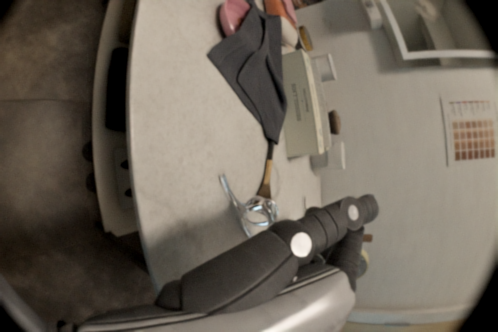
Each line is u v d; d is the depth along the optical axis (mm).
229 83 262
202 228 211
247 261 81
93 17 632
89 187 666
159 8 168
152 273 156
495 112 233
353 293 77
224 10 229
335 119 504
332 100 607
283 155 393
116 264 725
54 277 473
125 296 720
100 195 560
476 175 310
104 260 683
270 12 374
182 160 196
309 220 106
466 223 328
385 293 499
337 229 106
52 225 522
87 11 596
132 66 151
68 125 608
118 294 694
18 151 426
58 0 449
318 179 615
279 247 89
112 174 602
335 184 625
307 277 82
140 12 150
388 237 513
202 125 221
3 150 369
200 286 71
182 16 196
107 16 541
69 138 613
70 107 611
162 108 178
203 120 222
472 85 287
